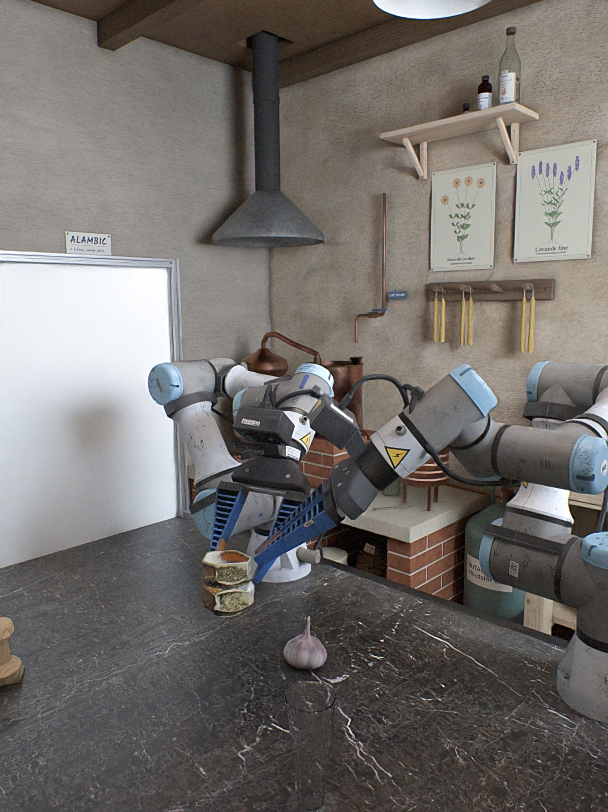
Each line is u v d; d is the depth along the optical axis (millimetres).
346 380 2766
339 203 3164
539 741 734
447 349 2831
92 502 1374
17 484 1252
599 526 867
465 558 2492
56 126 2621
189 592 1132
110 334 1367
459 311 2756
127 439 1422
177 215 3085
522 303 2491
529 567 834
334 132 3124
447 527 2522
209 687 848
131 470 1438
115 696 829
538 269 2494
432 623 1012
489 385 2707
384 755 715
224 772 691
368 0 2537
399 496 2696
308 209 3306
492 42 2526
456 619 1024
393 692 832
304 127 3247
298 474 856
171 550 1329
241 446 3285
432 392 721
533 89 2430
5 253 1173
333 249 3222
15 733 757
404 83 2821
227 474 1085
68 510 1336
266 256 3524
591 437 681
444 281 2788
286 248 3442
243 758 713
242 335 3457
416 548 2374
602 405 769
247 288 3449
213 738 747
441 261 2781
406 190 2868
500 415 2704
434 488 2611
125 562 1268
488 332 2683
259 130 2956
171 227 3067
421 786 668
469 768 693
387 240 2984
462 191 2672
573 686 792
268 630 996
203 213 3194
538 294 2483
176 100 3016
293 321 3469
